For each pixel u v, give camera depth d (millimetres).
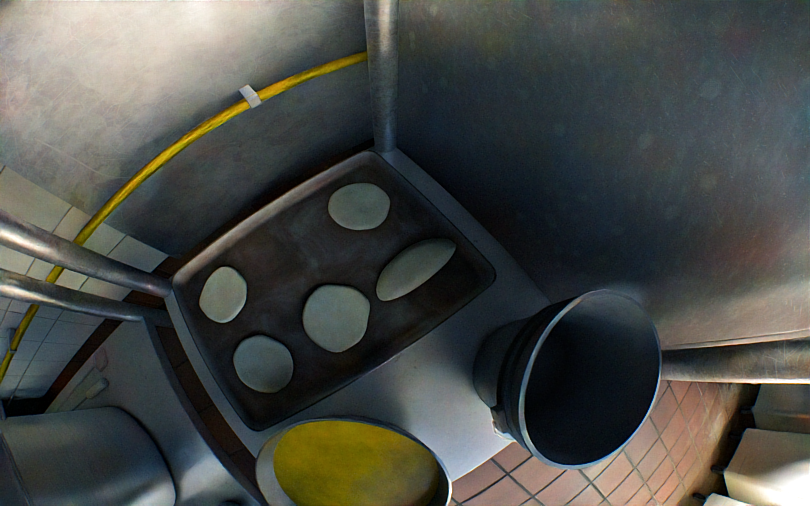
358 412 320
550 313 216
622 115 147
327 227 415
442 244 383
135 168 279
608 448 144
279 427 306
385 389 333
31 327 209
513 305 374
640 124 136
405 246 404
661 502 289
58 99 95
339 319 354
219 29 194
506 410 187
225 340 349
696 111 82
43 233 119
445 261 380
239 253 400
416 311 371
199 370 330
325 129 526
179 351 561
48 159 131
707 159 95
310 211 425
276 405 318
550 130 233
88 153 187
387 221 418
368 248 403
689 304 169
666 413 457
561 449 175
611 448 142
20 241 86
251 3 183
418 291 380
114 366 311
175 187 379
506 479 448
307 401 312
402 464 249
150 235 409
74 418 151
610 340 244
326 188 441
